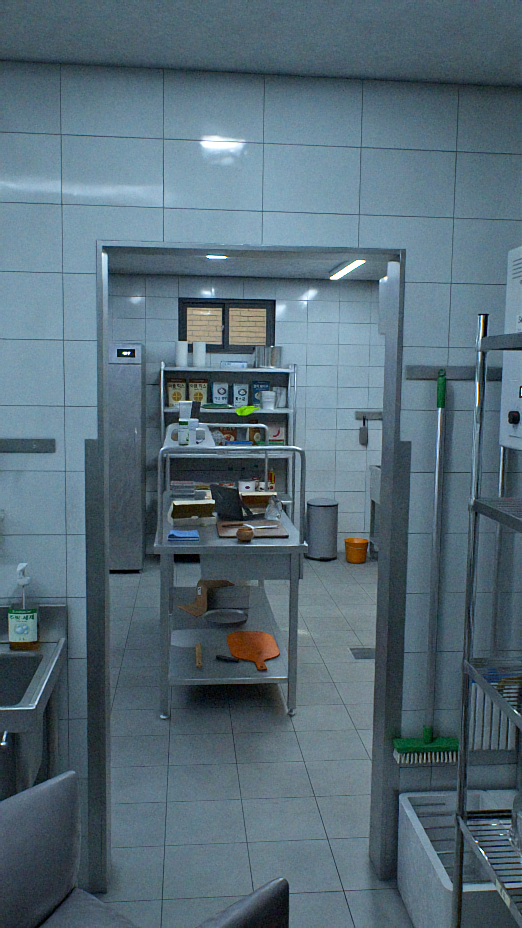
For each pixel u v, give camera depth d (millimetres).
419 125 2452
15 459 2449
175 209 2411
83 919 1795
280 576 3985
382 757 2682
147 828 3009
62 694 2546
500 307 2540
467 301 2528
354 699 4239
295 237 2455
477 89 2457
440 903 2216
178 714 4019
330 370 7540
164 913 2537
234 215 2430
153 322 7335
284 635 5264
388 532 2615
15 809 1815
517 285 2274
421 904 2398
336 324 7497
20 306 2400
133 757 3563
